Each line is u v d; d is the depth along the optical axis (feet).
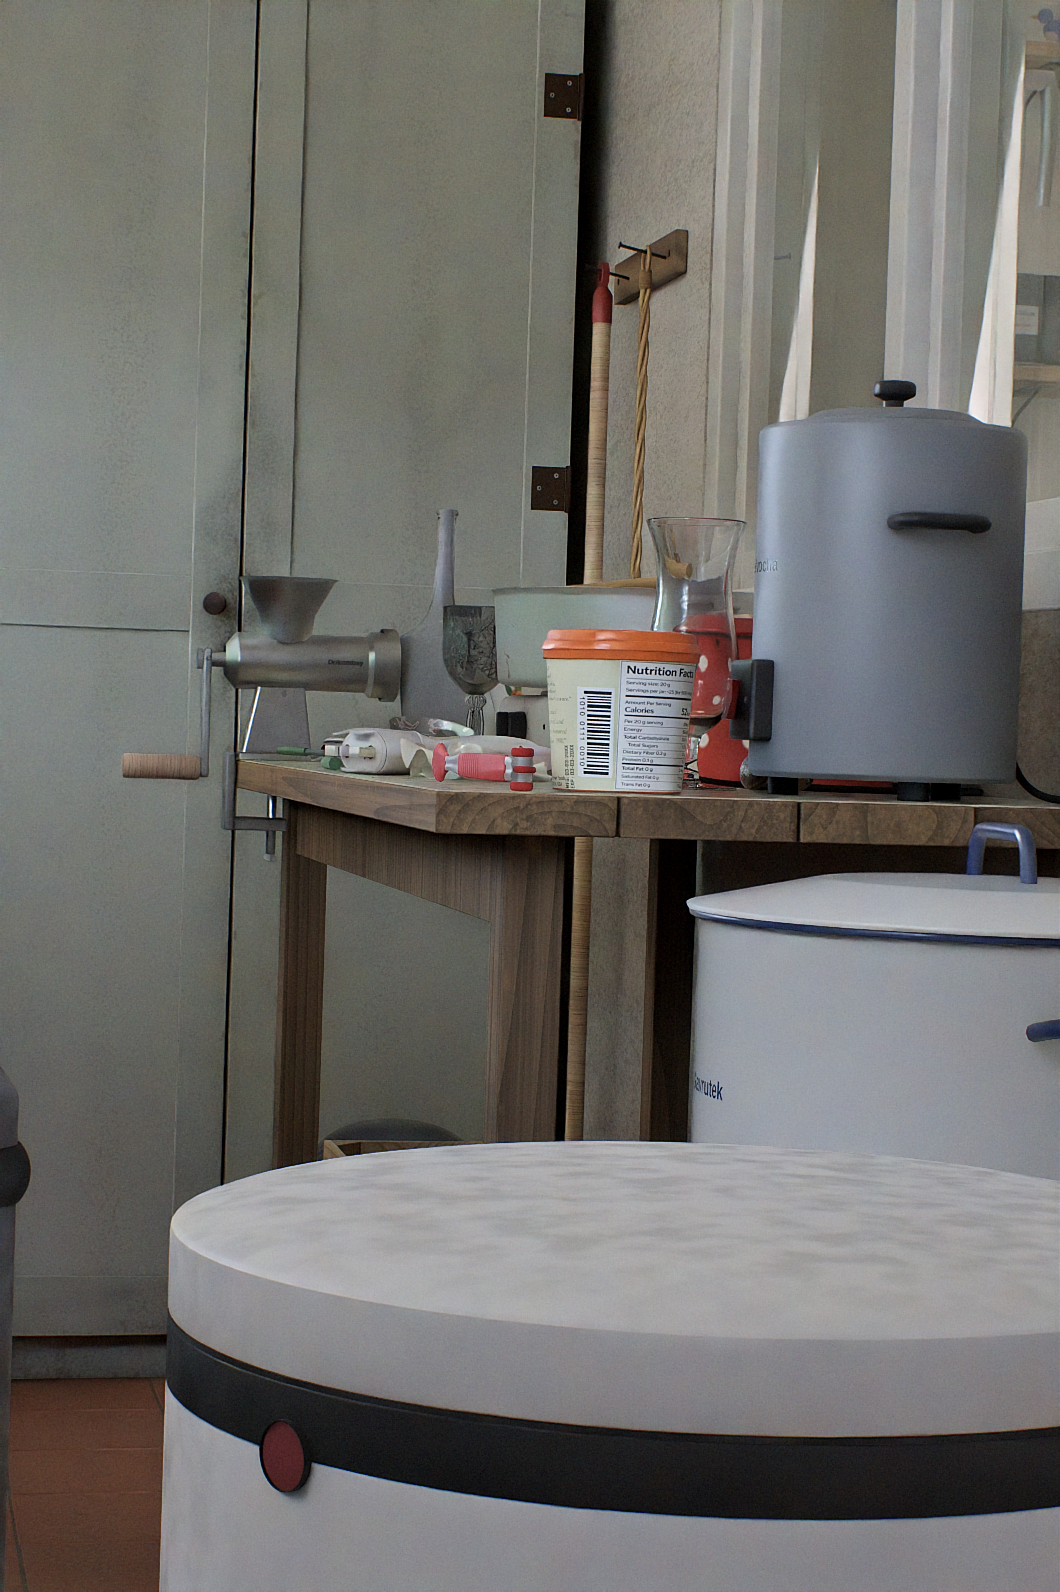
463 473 12.907
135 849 12.676
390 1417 2.773
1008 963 5.335
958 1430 2.710
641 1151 3.532
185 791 12.692
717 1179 3.291
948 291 9.108
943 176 9.113
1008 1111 5.341
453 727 9.912
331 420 12.786
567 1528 2.701
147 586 12.630
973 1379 2.713
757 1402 2.677
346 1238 2.949
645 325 11.800
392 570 12.858
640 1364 2.684
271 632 10.667
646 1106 11.177
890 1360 2.690
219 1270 2.957
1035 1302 2.790
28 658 12.562
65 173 12.530
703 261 11.478
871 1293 2.765
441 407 12.879
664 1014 11.128
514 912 7.110
